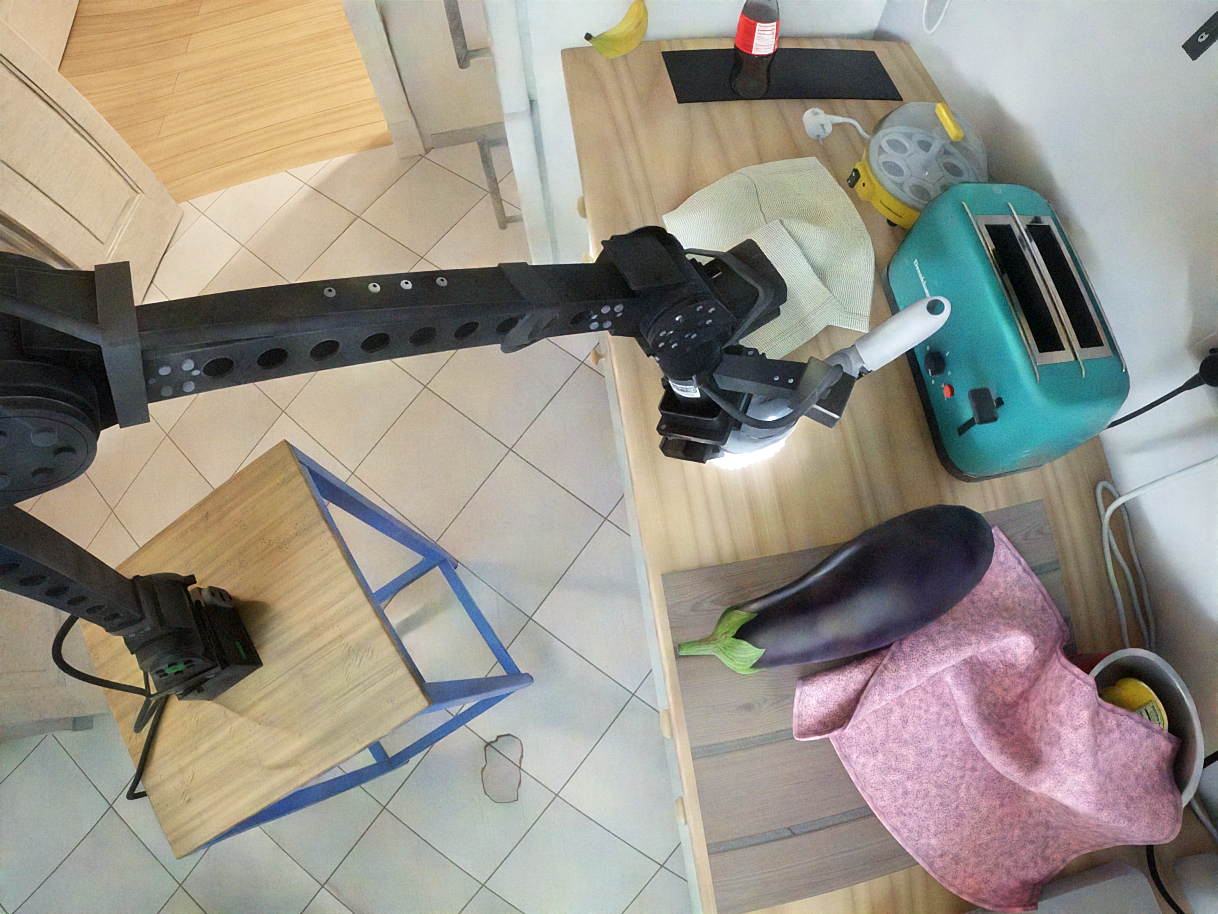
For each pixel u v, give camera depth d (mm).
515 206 1858
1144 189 536
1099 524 643
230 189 1913
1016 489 657
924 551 513
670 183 780
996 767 526
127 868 1242
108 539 1520
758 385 523
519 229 1829
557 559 1531
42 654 1151
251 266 1802
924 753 565
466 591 1375
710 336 480
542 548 1539
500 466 1603
